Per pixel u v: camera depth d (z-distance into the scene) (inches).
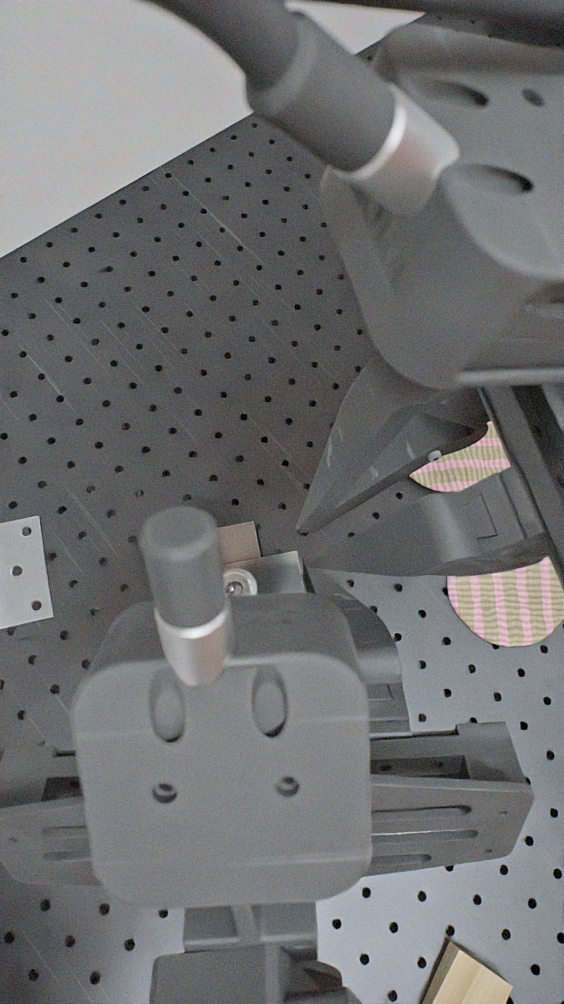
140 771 4.13
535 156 3.49
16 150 18.96
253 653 3.98
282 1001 5.22
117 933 15.63
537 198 3.32
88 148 20.65
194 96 21.98
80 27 17.45
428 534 7.03
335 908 16.14
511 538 6.65
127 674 3.96
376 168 3.02
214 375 20.77
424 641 18.48
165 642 3.82
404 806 6.90
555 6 3.19
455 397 7.60
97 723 4.04
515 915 16.38
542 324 3.69
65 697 17.28
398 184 3.14
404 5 2.78
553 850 16.94
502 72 3.76
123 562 18.58
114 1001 15.18
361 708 4.03
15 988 15.12
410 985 15.72
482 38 3.87
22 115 18.25
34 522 18.70
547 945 16.22
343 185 3.99
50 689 17.37
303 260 22.50
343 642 4.30
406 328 3.61
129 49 18.95
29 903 15.69
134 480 19.42
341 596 9.45
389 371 7.60
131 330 21.09
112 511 19.17
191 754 4.10
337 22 23.93
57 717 17.10
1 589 18.01
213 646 3.79
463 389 7.46
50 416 19.89
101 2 17.31
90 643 17.78
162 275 21.87
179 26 19.50
